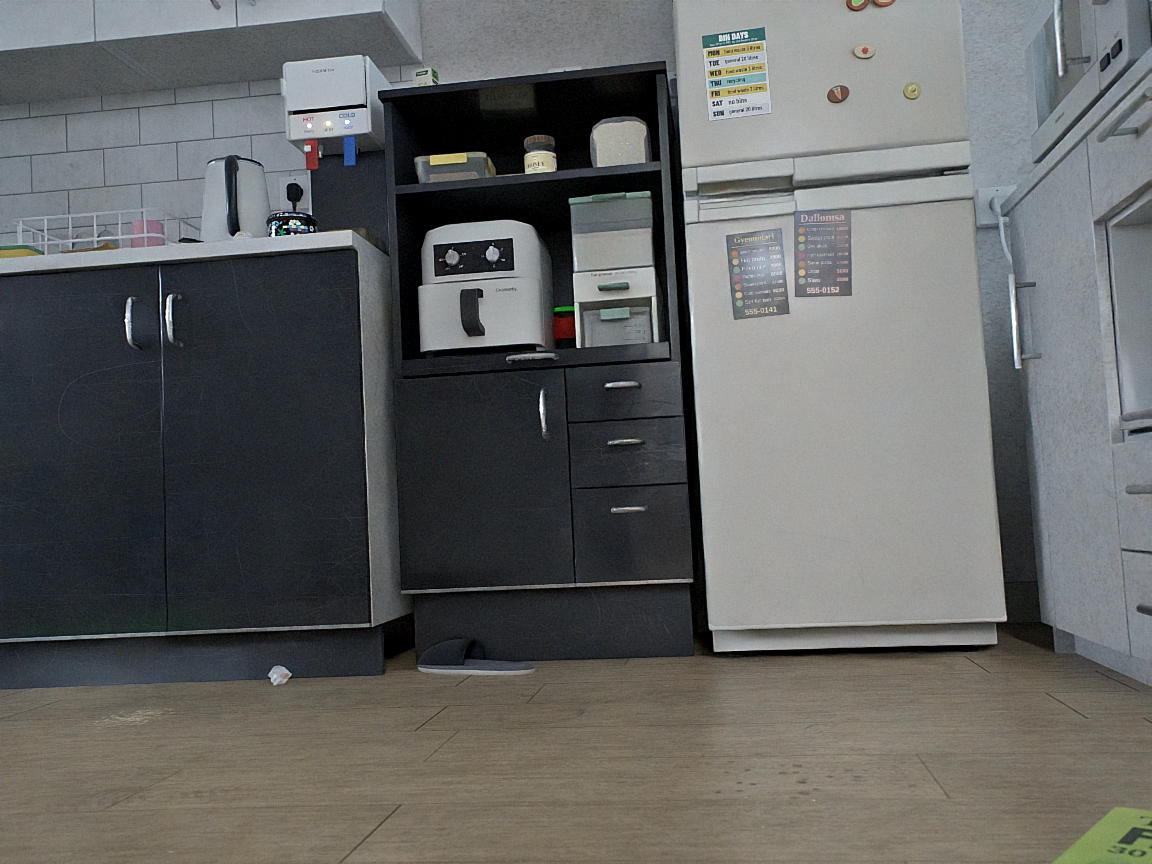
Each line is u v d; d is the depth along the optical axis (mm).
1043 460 1937
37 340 2201
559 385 2179
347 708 1783
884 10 2055
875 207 2045
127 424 2163
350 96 2292
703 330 2065
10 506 2187
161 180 2803
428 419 2212
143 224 2335
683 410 2161
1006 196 2459
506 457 2185
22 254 2223
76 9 2510
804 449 2025
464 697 1827
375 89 2343
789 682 1815
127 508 2152
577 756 1357
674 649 2174
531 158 2284
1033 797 1094
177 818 1176
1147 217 1568
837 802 1104
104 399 2173
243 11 2453
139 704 1944
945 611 1973
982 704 1563
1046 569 1961
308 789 1266
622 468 2151
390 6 2470
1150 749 1269
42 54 2585
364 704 1811
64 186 2839
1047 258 1848
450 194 2294
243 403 2132
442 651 2113
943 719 1474
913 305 2014
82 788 1339
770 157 2070
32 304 2207
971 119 2539
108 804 1253
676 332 2172
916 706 1569
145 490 2149
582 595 2206
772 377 2041
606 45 2671
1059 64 1607
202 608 2118
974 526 1975
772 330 2047
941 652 2069
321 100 2301
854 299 2029
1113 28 1510
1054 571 1915
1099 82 1576
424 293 2258
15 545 2180
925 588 1980
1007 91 2531
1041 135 1846
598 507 2152
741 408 2046
